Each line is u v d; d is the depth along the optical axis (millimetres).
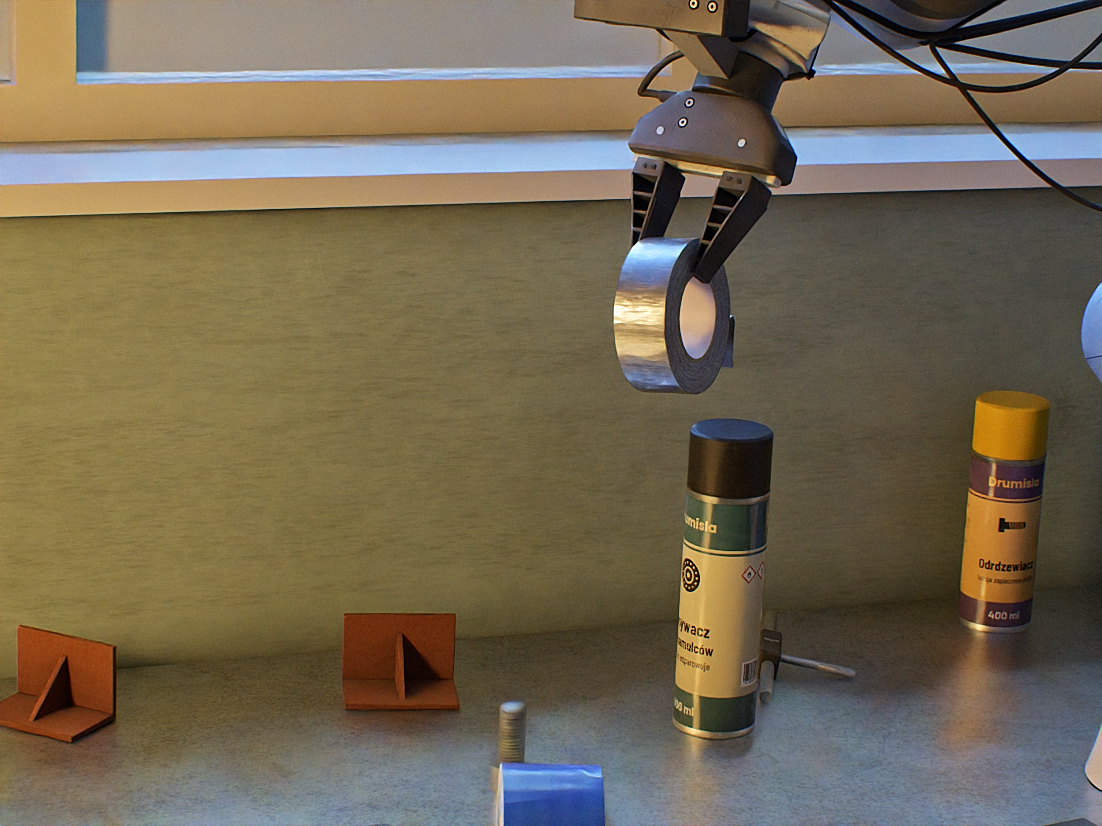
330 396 2301
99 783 2055
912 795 2099
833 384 2466
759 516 2156
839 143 2486
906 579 2545
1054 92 2655
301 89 2392
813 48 1921
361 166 2272
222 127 2376
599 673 2324
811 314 2440
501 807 1760
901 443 2506
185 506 2280
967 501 2467
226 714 2199
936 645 2426
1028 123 2646
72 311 2205
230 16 2380
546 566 2411
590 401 2386
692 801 2071
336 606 2351
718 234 1924
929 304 2480
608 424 2397
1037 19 1982
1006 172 2444
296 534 2321
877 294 2458
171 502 2275
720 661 2175
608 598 2441
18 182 2145
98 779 2062
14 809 2002
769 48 1949
